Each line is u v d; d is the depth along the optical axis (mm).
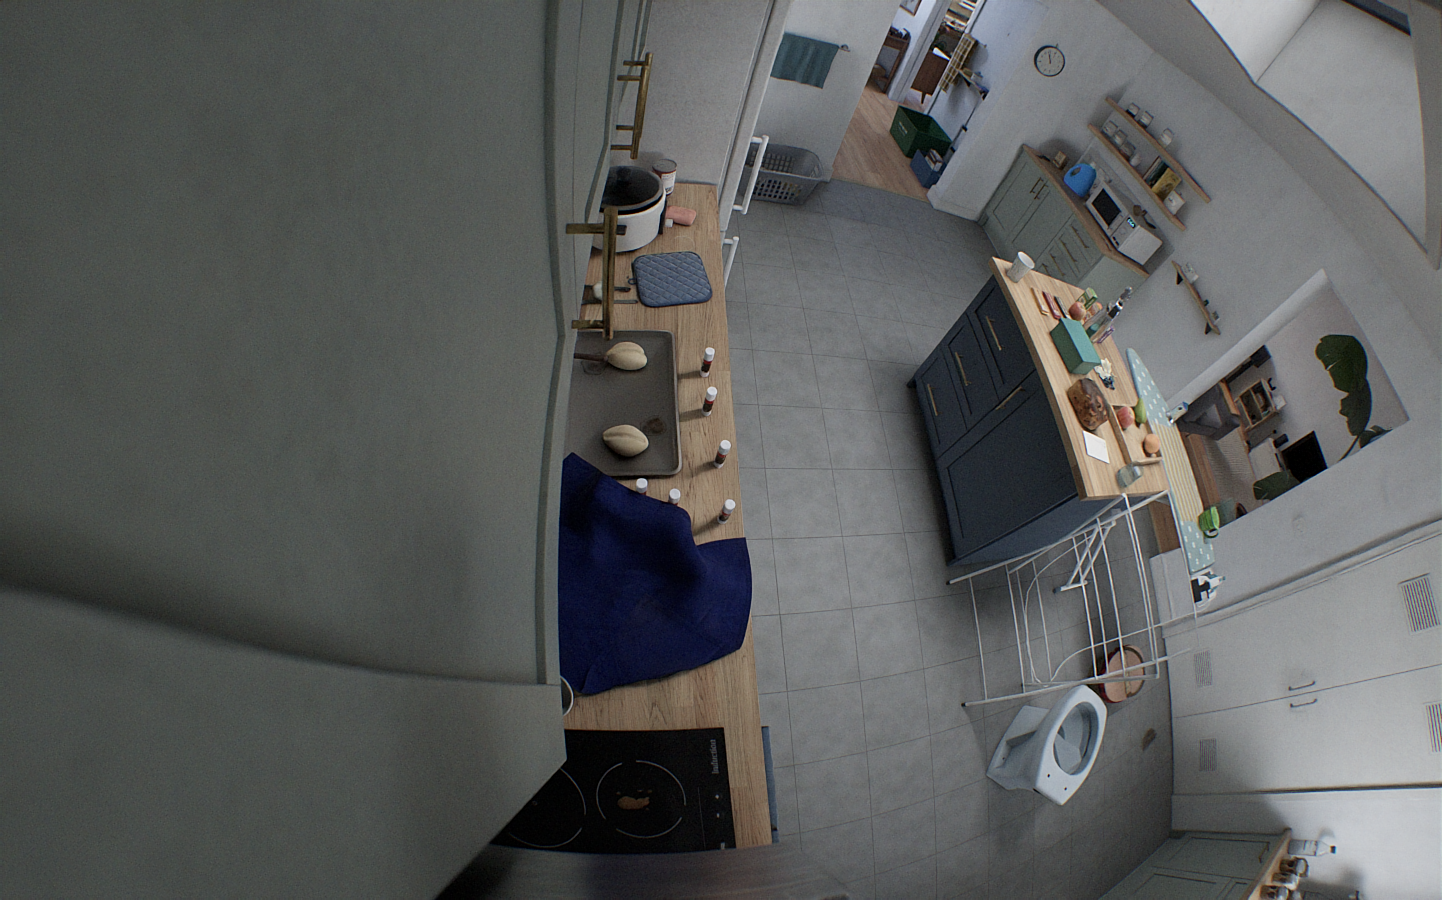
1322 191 845
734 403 2205
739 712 840
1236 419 3028
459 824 106
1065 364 1514
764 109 2637
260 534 54
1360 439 1491
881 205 3230
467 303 178
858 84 2452
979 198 3308
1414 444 639
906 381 2497
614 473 970
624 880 131
